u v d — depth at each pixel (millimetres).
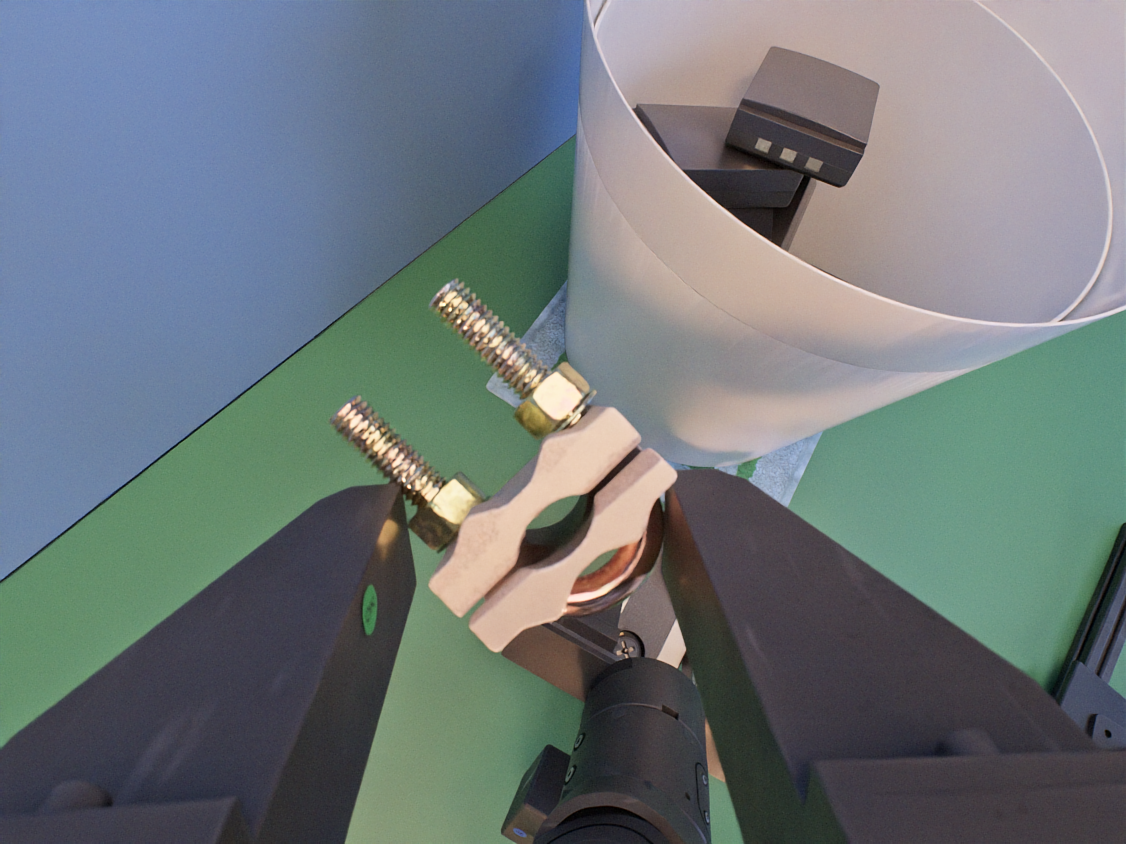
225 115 288
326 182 371
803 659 79
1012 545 501
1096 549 511
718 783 405
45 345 297
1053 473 532
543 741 398
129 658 83
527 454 467
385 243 465
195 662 82
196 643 85
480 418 472
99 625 384
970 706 72
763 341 262
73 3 214
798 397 301
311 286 429
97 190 265
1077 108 325
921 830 52
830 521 484
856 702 73
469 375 484
